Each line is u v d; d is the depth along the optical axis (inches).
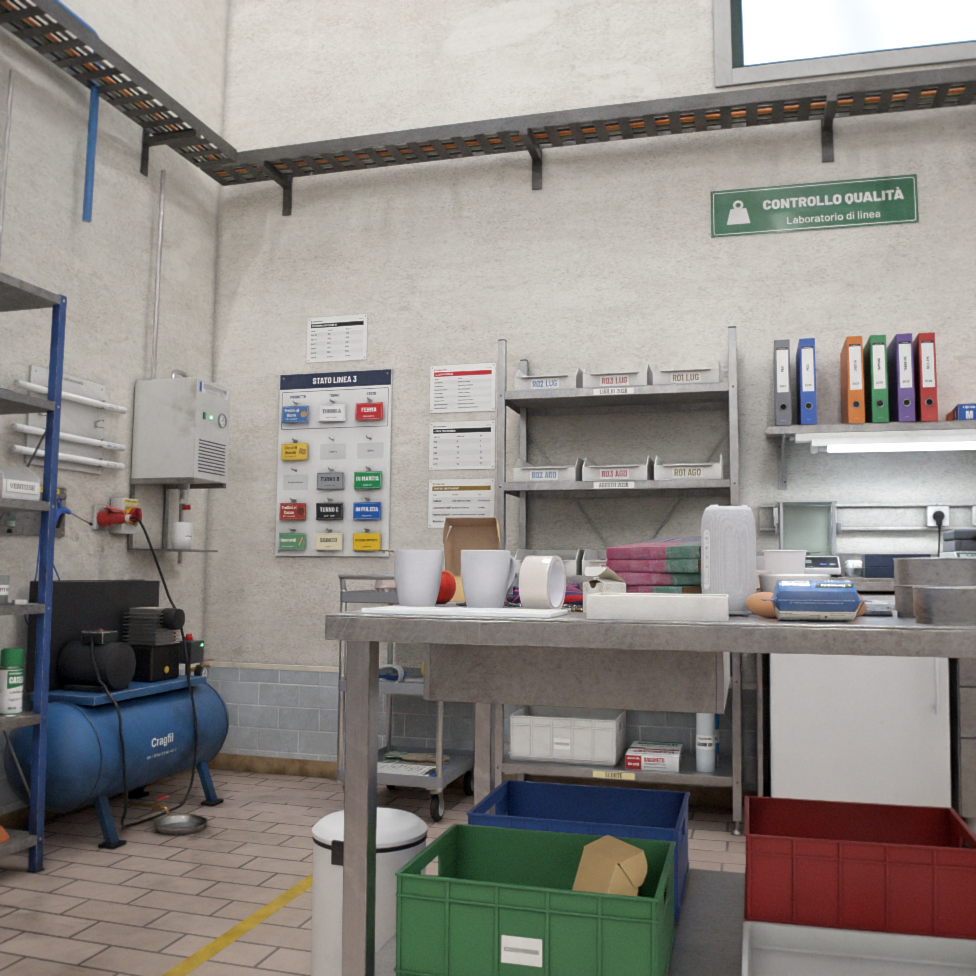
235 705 166.11
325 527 164.02
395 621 55.40
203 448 149.34
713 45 153.14
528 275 158.40
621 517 150.71
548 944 53.61
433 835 126.55
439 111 165.48
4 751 122.57
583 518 152.36
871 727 116.87
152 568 155.11
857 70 145.98
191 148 158.65
